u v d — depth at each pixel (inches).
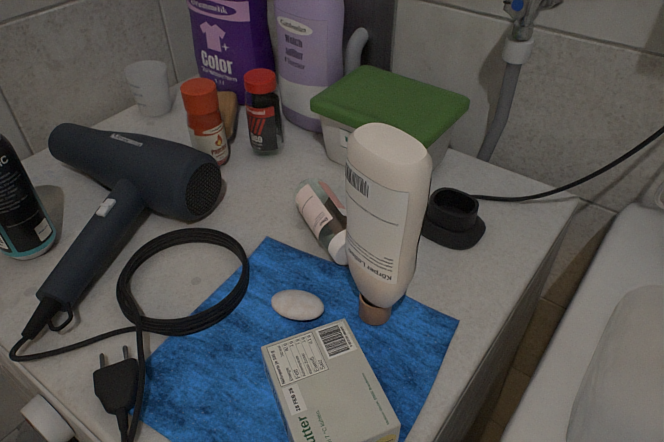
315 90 26.05
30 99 26.35
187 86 23.22
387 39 28.04
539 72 24.46
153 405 16.41
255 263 20.84
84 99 28.66
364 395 15.05
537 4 20.50
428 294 19.73
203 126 23.81
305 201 21.59
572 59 23.27
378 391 15.14
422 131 21.87
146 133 28.05
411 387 16.79
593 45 22.45
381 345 18.01
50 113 27.46
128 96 30.82
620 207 25.74
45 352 17.55
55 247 21.73
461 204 22.27
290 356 16.02
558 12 22.56
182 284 20.18
